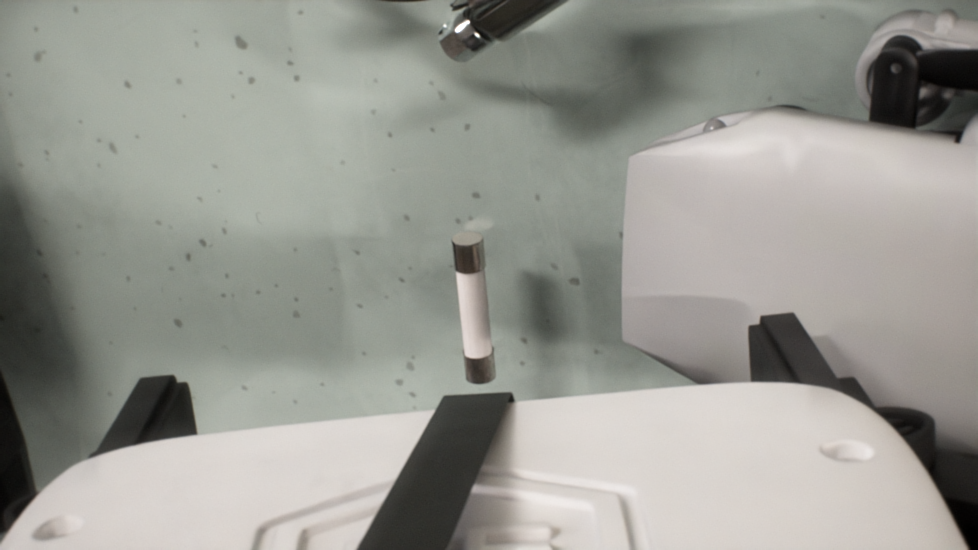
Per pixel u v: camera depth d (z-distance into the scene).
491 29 0.280
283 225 0.346
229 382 0.373
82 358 0.386
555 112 0.310
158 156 0.349
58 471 0.408
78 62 0.345
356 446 0.174
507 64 0.309
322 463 0.170
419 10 0.310
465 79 0.314
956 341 0.240
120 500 0.168
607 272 0.323
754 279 0.251
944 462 0.202
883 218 0.237
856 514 0.148
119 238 0.364
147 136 0.348
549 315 0.333
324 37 0.320
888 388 0.249
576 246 0.323
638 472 0.159
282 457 0.173
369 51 0.318
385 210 0.335
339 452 0.173
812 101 0.291
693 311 0.259
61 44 0.344
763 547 0.141
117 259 0.367
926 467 0.198
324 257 0.346
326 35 0.320
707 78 0.296
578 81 0.305
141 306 0.371
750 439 0.166
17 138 0.361
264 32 0.325
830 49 0.285
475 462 0.158
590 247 0.322
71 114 0.352
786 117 0.244
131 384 0.384
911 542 0.142
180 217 0.355
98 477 0.175
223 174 0.345
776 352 0.229
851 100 0.288
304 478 0.166
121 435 0.220
